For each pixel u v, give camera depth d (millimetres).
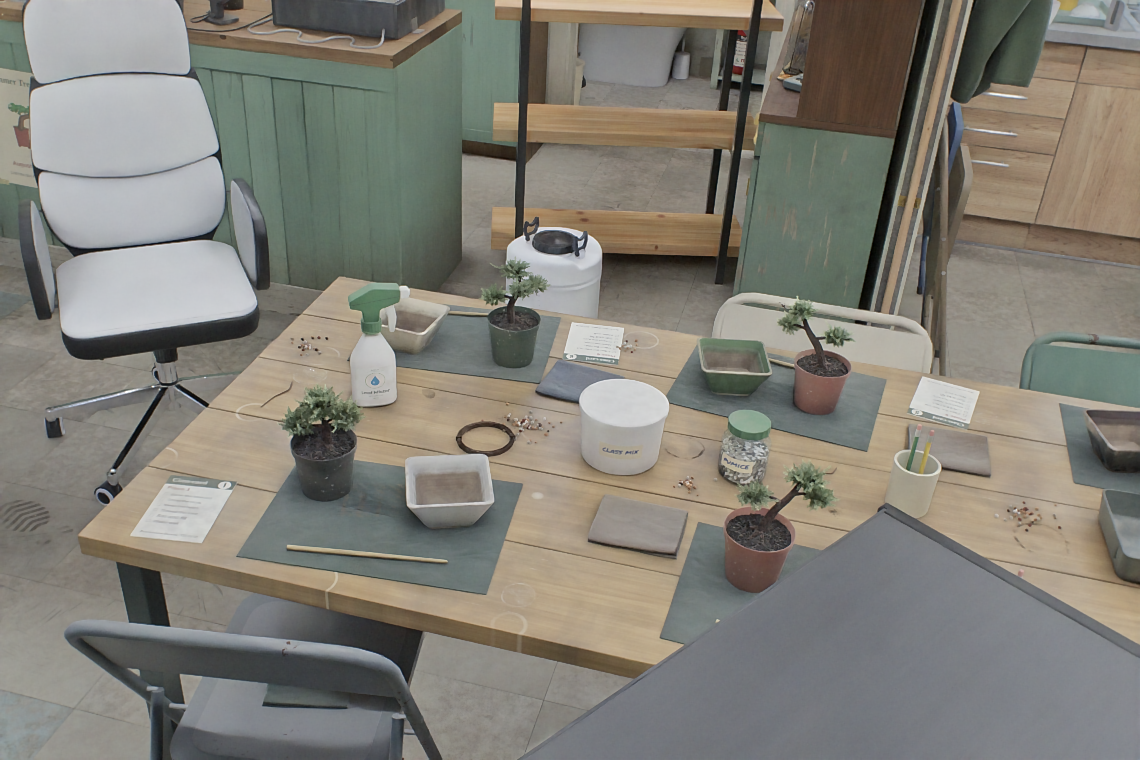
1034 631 925
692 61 6455
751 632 907
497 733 2237
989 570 988
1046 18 2744
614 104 5917
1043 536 1667
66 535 2692
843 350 2163
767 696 848
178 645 1332
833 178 3029
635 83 6228
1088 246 4406
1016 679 877
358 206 3443
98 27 2696
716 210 4701
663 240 4045
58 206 2797
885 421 1924
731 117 4010
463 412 1880
